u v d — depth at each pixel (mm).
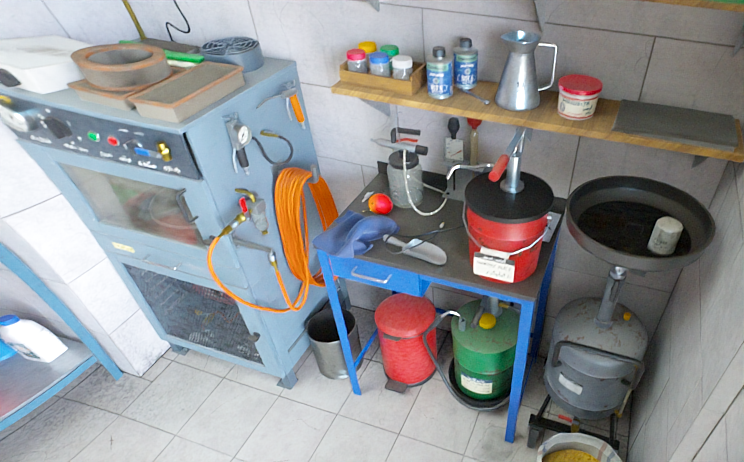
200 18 1680
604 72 1382
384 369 2181
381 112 1620
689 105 1368
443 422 2029
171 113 1284
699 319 1334
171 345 2242
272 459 1896
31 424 1994
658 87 1363
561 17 1326
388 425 2014
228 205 1516
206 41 1733
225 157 1458
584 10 1297
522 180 1372
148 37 1803
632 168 1541
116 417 2009
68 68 1423
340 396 2110
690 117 1297
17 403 1841
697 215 1342
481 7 1372
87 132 1412
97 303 1883
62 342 2041
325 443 1951
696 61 1291
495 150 1651
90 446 1920
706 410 1123
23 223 1608
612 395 1696
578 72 1404
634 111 1321
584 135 1281
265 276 1781
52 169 1578
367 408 2070
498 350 1785
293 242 1756
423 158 1766
